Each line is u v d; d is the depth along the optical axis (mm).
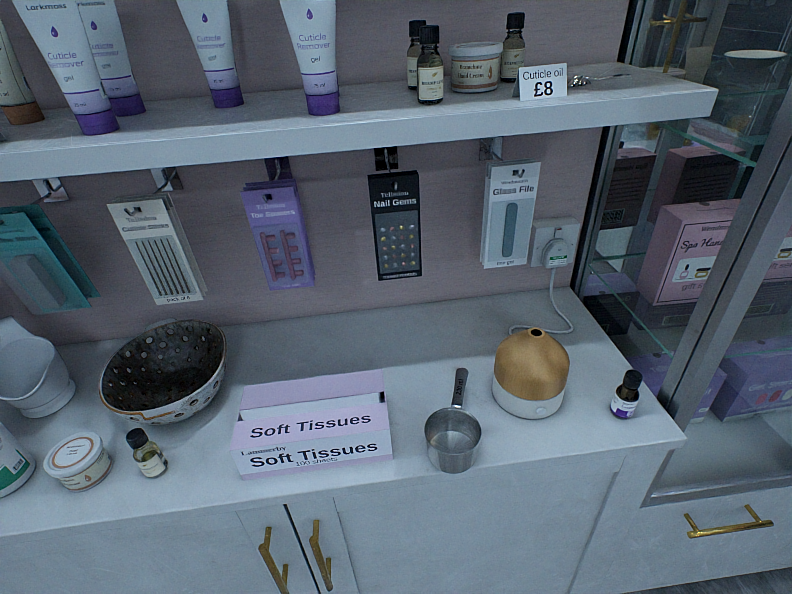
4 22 590
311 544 645
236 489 616
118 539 655
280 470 623
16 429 726
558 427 669
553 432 662
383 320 904
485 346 824
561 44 684
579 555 897
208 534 691
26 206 635
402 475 618
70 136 510
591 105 512
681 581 1091
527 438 656
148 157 488
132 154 485
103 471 638
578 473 700
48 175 487
